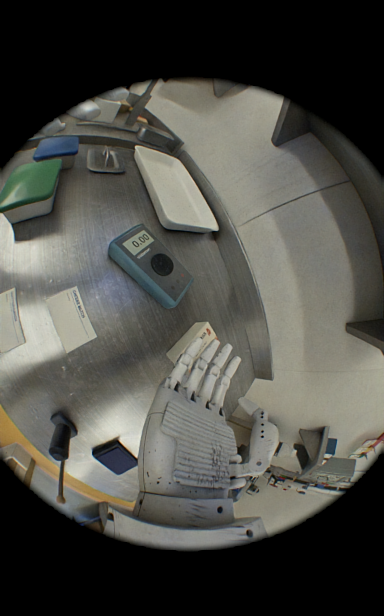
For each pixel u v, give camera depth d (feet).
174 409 0.245
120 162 0.574
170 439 0.174
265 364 1.354
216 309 1.114
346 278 0.598
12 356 0.215
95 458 0.311
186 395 0.341
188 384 0.396
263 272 1.237
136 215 0.715
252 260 1.275
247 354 1.406
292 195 0.654
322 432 0.864
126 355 0.612
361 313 0.535
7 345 0.201
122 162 0.587
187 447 0.168
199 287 1.013
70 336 0.439
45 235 0.343
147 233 0.635
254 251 1.215
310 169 0.369
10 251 0.203
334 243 0.582
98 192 0.521
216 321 1.095
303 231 0.760
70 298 0.454
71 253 0.458
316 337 0.981
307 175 0.431
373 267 0.338
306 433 1.101
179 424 0.211
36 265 0.329
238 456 0.185
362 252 0.390
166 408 0.233
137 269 0.595
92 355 0.501
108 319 0.578
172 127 0.770
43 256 0.352
